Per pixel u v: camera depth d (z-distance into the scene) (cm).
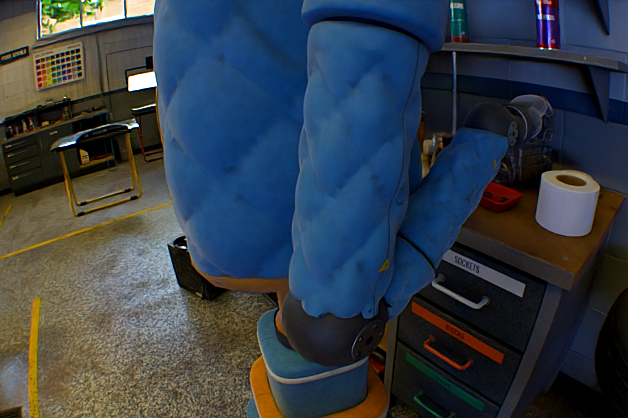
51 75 438.5
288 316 30.3
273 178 32.7
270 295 189.5
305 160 27.0
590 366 106.7
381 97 22.9
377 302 29.1
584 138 96.4
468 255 81.1
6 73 387.8
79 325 173.9
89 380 136.4
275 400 66.6
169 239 275.4
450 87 136.6
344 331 28.1
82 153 479.1
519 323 72.1
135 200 363.0
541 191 74.5
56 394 123.5
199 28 27.3
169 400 132.5
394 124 24.1
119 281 219.4
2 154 421.1
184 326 180.1
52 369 138.1
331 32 22.3
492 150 38.5
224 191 33.1
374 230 26.2
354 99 23.1
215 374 149.1
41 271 227.6
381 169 24.7
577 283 80.6
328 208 26.0
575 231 68.2
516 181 90.4
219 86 29.0
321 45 23.2
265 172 32.4
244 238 34.4
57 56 434.6
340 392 62.4
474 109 42.3
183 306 196.4
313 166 25.8
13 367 132.2
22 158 409.7
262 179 32.6
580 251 63.0
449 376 95.8
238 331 177.2
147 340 168.0
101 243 271.8
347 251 26.4
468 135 39.7
